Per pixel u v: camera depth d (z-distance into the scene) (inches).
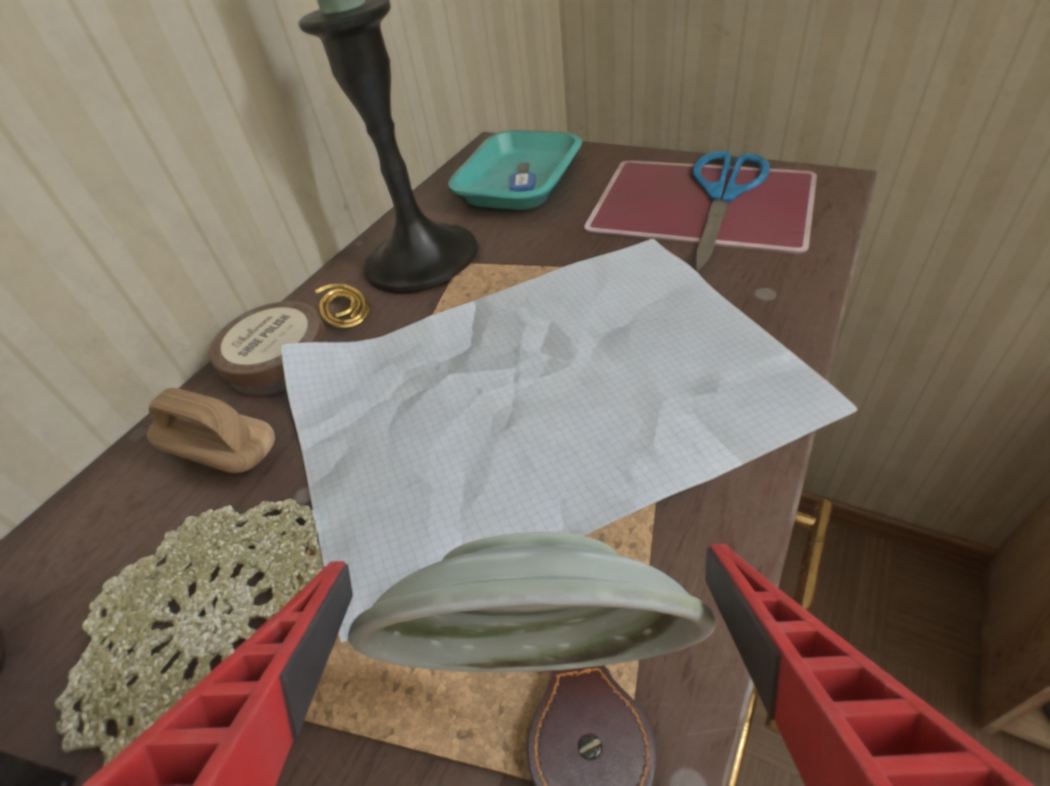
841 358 35.46
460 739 9.20
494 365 15.05
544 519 11.74
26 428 13.27
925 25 23.20
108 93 12.95
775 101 27.58
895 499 41.20
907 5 23.04
